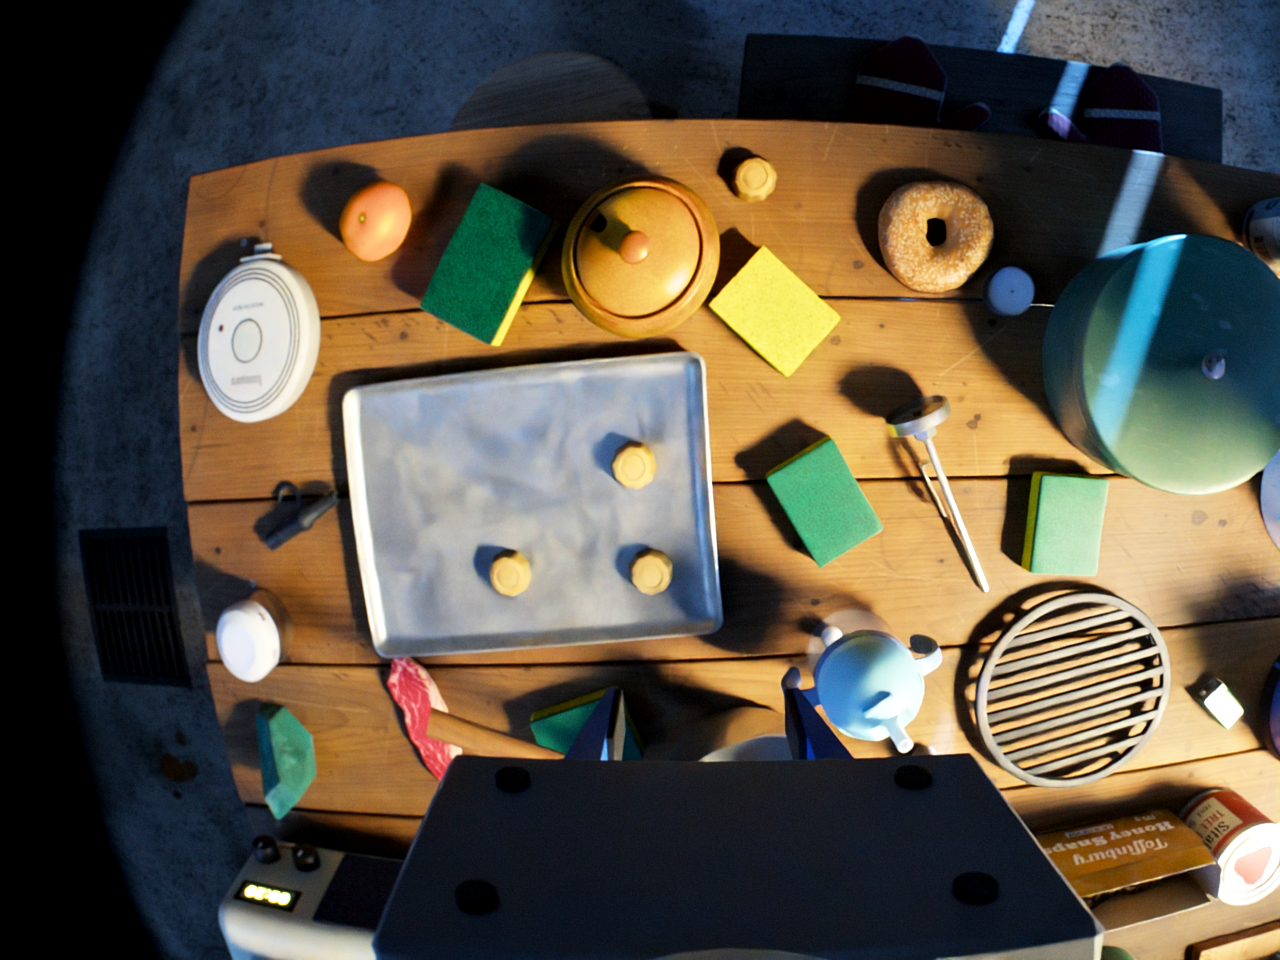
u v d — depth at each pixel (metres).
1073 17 1.432
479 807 0.110
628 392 0.619
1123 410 0.671
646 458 0.619
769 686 0.699
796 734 0.205
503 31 1.095
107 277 0.834
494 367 0.579
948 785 0.144
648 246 0.522
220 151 0.911
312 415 0.523
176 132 0.851
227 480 0.495
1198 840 0.786
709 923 0.097
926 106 0.937
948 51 0.946
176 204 0.887
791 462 0.655
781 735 0.622
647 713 0.666
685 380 0.633
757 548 0.678
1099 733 0.794
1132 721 0.805
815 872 0.113
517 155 0.555
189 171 0.886
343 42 0.975
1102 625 0.796
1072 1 1.425
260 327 0.466
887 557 0.717
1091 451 0.724
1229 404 0.701
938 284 0.670
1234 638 0.850
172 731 1.009
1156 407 0.680
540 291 0.583
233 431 0.492
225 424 0.487
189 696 1.026
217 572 0.499
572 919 0.091
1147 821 0.822
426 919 0.081
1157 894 0.786
